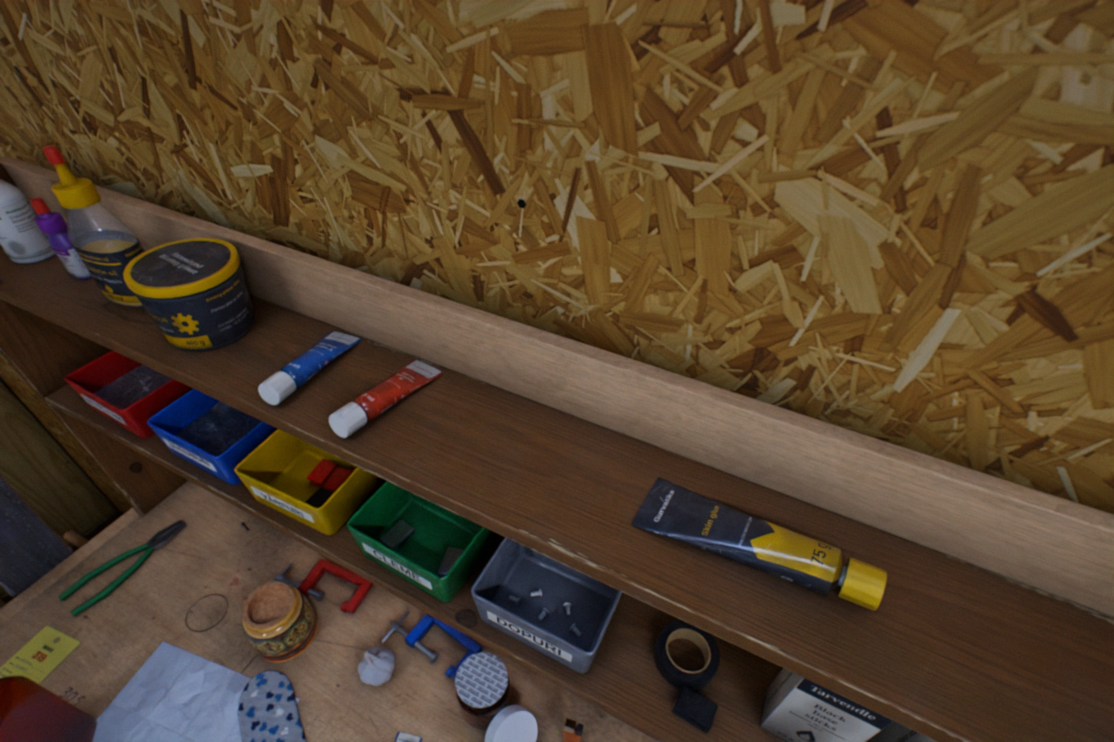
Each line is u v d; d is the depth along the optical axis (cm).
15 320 72.3
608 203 37.4
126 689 77.3
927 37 25.3
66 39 53.2
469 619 55.5
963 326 31.8
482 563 60.0
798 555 34.1
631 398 42.1
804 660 31.9
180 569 90.4
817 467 37.9
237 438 69.2
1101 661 32.4
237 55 44.5
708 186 33.6
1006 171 26.8
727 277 36.6
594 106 33.9
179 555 92.3
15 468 162.5
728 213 34.1
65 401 77.0
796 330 36.6
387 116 41.4
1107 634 33.5
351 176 46.7
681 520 37.8
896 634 33.1
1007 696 30.8
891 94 27.0
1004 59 24.6
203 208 59.6
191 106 50.7
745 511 39.4
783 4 26.8
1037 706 30.5
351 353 51.5
